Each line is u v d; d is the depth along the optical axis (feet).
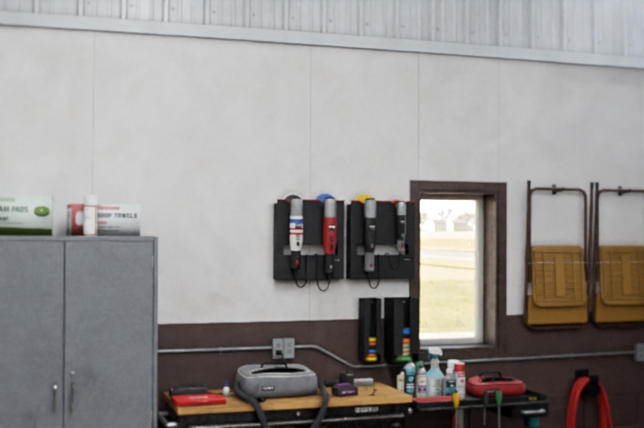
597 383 19.303
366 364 18.198
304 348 17.816
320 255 17.682
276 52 17.729
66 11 16.537
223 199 17.376
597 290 19.831
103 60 16.736
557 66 19.608
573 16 19.735
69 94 16.546
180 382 17.080
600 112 19.918
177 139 17.128
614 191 19.791
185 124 17.177
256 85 17.600
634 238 20.138
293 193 17.653
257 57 17.614
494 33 19.161
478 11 19.043
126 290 15.217
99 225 15.416
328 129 18.027
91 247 15.055
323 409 15.811
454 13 18.876
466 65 18.954
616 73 20.058
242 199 17.486
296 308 17.779
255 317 17.531
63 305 14.908
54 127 16.459
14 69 16.262
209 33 17.268
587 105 19.820
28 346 14.732
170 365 17.028
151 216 16.962
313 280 17.891
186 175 17.169
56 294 14.876
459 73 18.903
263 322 17.577
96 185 16.669
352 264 17.877
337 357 17.955
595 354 19.720
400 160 18.478
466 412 18.834
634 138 20.175
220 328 17.323
